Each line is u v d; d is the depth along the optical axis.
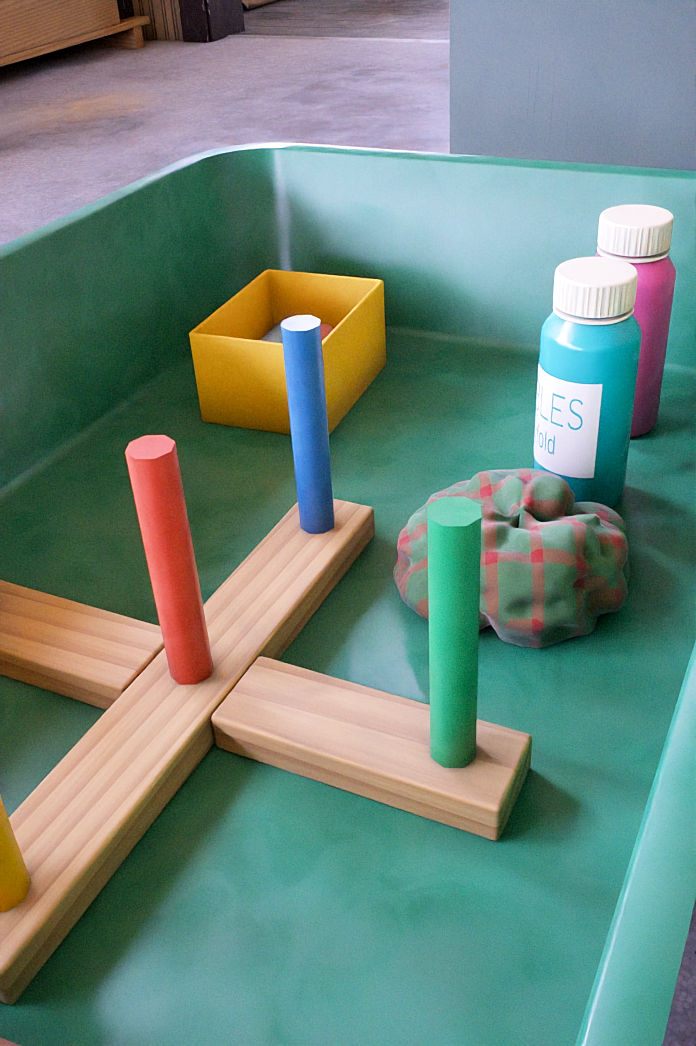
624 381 0.493
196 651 0.409
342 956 0.333
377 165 0.679
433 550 0.323
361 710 0.400
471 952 0.332
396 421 0.629
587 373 0.486
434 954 0.332
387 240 0.705
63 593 0.502
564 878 0.353
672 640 0.451
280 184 0.717
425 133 2.084
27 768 0.408
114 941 0.342
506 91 0.932
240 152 0.704
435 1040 0.308
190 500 0.566
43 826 0.361
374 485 0.569
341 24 3.291
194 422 0.642
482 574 0.437
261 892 0.355
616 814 0.374
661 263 0.545
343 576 0.502
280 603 0.458
